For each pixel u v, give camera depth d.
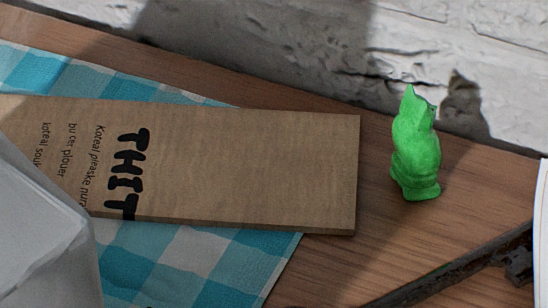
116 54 0.673
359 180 0.619
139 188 0.607
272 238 0.595
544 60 0.611
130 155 0.620
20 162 0.422
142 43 0.680
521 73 0.618
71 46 0.677
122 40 0.680
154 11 0.683
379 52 0.643
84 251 0.436
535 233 0.457
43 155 0.619
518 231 0.587
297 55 0.665
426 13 0.617
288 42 0.662
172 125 0.633
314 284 0.580
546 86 0.617
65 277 0.436
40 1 0.711
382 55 0.644
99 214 0.599
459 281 0.575
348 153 0.623
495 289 0.578
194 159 0.620
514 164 0.625
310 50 0.659
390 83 0.653
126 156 0.620
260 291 0.575
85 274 0.443
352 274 0.583
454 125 0.655
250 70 0.684
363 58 0.650
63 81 0.658
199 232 0.597
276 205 0.602
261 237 0.596
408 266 0.586
